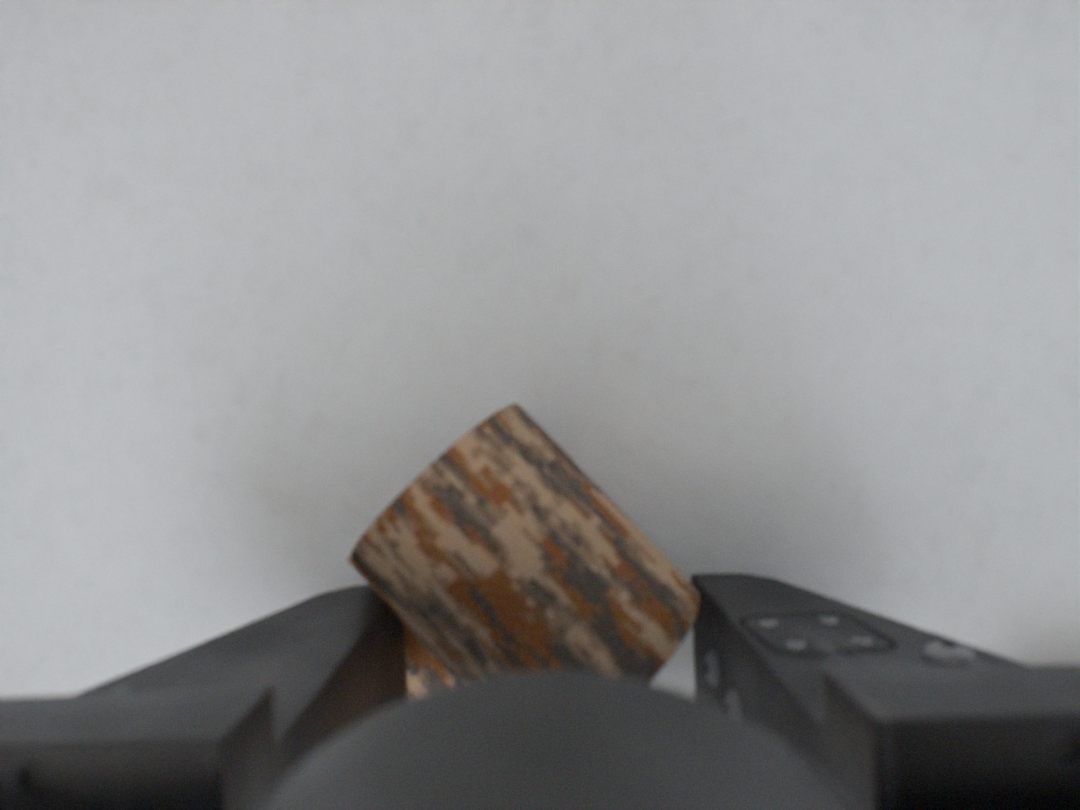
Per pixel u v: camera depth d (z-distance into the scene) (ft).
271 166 0.568
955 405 0.517
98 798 0.217
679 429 0.532
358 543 0.423
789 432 0.525
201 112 0.575
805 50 0.537
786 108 0.537
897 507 0.517
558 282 0.545
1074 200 0.516
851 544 0.518
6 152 0.588
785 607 0.408
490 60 0.557
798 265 0.530
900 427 0.519
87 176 0.581
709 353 0.533
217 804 0.217
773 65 0.539
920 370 0.520
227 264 0.567
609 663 0.391
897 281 0.524
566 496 0.423
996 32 0.526
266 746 0.251
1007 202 0.520
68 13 0.589
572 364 0.541
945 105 0.527
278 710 0.291
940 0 0.531
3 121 0.590
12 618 0.569
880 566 0.516
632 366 0.537
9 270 0.583
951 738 0.214
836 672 0.253
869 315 0.525
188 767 0.217
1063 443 0.509
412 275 0.554
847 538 0.519
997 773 0.215
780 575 0.521
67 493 0.570
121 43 0.584
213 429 0.562
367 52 0.566
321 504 0.552
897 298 0.523
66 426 0.572
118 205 0.577
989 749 0.214
